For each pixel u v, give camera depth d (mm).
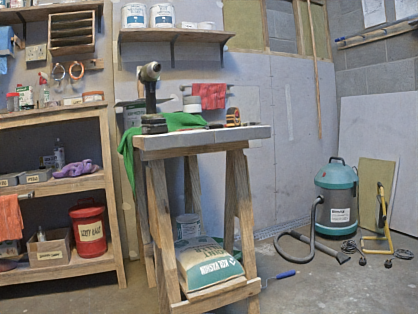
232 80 1920
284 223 2183
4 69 1246
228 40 1918
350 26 2046
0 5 1243
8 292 1299
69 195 1639
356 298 1105
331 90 2309
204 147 1003
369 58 1920
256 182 2062
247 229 1040
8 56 1406
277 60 2055
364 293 1124
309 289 1265
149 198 989
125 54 1628
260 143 2048
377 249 1503
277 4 2119
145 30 1461
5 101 1427
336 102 2345
